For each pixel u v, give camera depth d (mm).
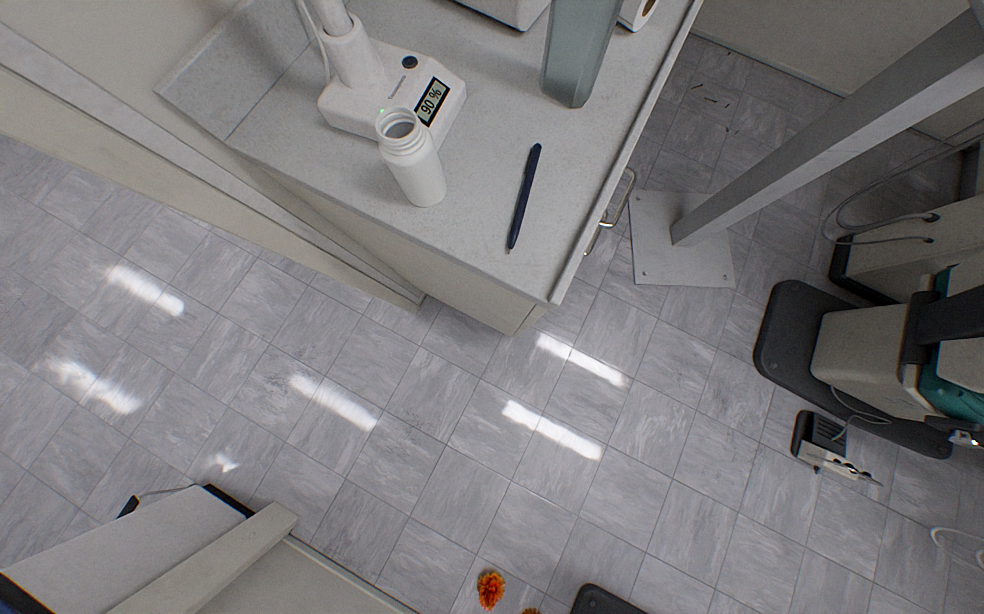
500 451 1037
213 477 992
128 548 694
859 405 1057
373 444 1031
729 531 996
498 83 311
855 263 1140
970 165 1336
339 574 916
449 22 330
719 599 950
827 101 1427
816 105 1418
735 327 1156
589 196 284
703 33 1475
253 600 739
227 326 1107
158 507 818
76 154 209
